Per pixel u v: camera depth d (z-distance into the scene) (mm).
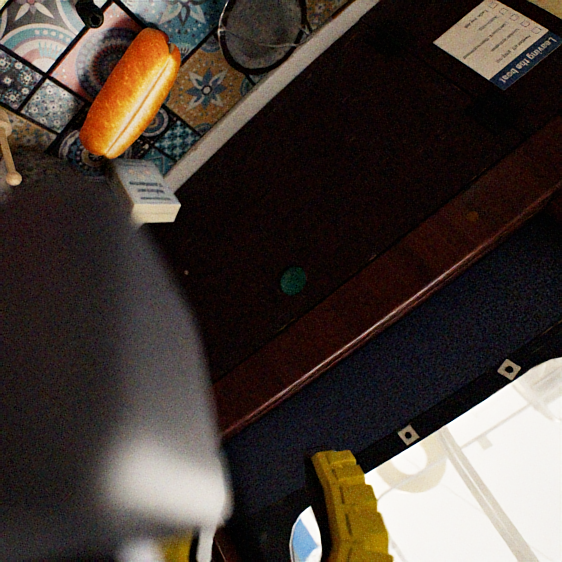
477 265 400
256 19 398
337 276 416
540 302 366
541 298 366
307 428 452
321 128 457
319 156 451
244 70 420
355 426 428
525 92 358
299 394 464
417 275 371
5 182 350
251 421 459
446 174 381
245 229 480
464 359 390
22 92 333
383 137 419
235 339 459
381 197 408
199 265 503
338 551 98
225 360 460
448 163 382
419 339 414
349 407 435
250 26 401
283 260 449
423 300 406
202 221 514
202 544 111
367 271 395
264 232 467
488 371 378
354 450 423
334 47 473
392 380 419
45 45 312
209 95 450
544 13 359
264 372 427
